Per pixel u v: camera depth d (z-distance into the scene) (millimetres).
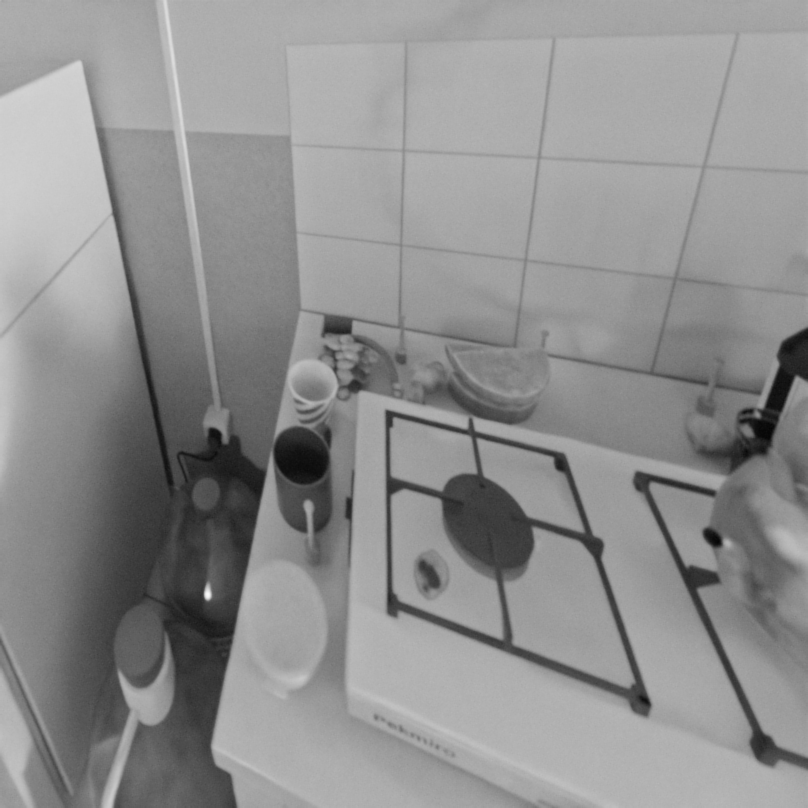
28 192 803
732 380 751
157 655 715
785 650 417
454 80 744
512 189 770
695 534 539
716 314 726
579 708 434
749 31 600
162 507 1316
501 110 735
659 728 419
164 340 1199
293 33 810
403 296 910
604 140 699
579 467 615
